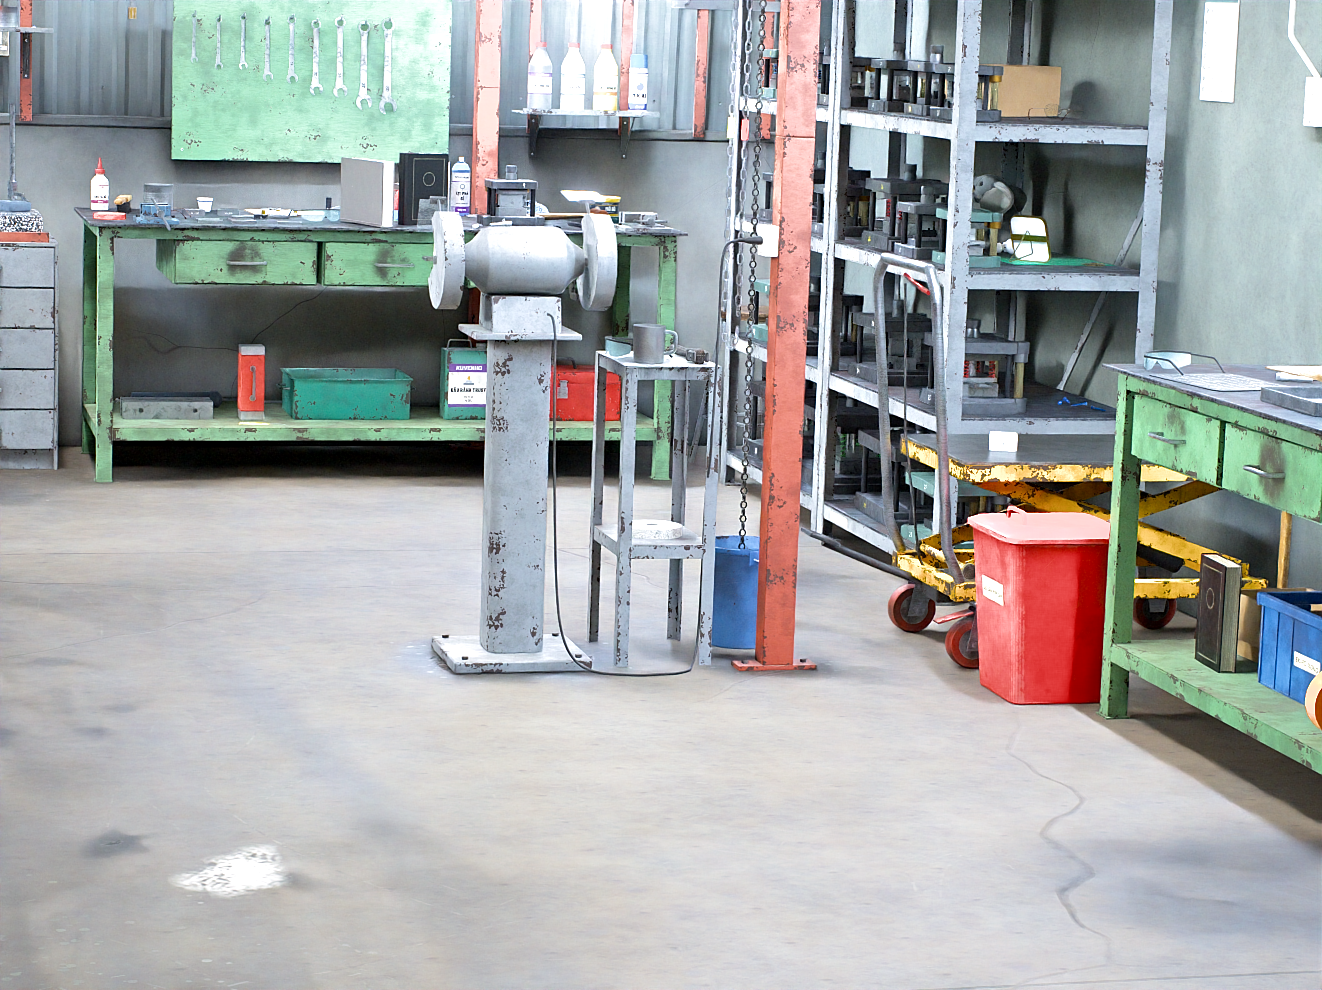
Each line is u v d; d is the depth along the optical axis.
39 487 10.057
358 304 11.162
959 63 8.335
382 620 8.081
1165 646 7.174
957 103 8.352
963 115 8.347
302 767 6.502
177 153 10.883
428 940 5.329
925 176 10.611
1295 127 7.889
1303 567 7.857
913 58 10.725
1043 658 7.320
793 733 6.965
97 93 10.964
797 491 7.575
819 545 9.465
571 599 8.459
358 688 7.270
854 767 6.668
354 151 11.035
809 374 9.674
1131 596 7.187
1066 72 9.375
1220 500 8.333
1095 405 8.872
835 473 9.797
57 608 8.091
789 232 7.468
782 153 7.437
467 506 9.973
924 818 6.261
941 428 7.618
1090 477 7.723
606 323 11.401
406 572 8.776
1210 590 6.941
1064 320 9.400
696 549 7.617
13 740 6.649
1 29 10.493
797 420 7.546
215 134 10.905
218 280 10.206
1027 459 7.718
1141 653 7.084
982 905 5.657
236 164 10.977
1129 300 8.921
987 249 9.275
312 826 6.039
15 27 10.503
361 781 6.402
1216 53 8.332
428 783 6.405
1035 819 6.283
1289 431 6.295
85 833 5.932
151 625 7.914
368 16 10.974
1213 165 8.365
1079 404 8.854
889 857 5.960
